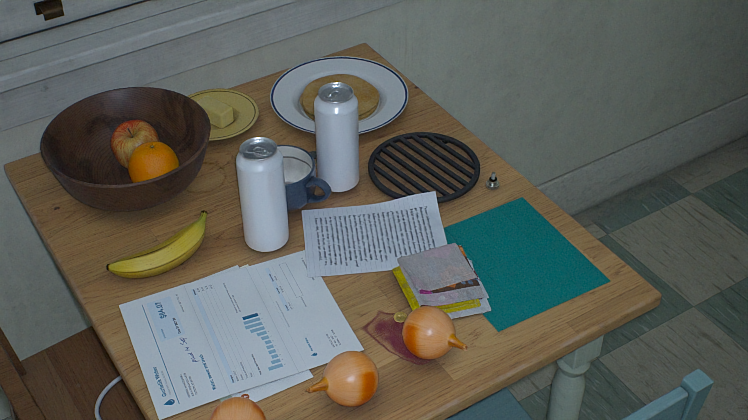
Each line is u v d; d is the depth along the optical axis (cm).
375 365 128.1
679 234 265.1
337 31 193.0
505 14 215.4
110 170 164.0
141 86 176.0
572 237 153.2
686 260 257.8
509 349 136.6
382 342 137.6
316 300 143.4
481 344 137.3
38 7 162.7
